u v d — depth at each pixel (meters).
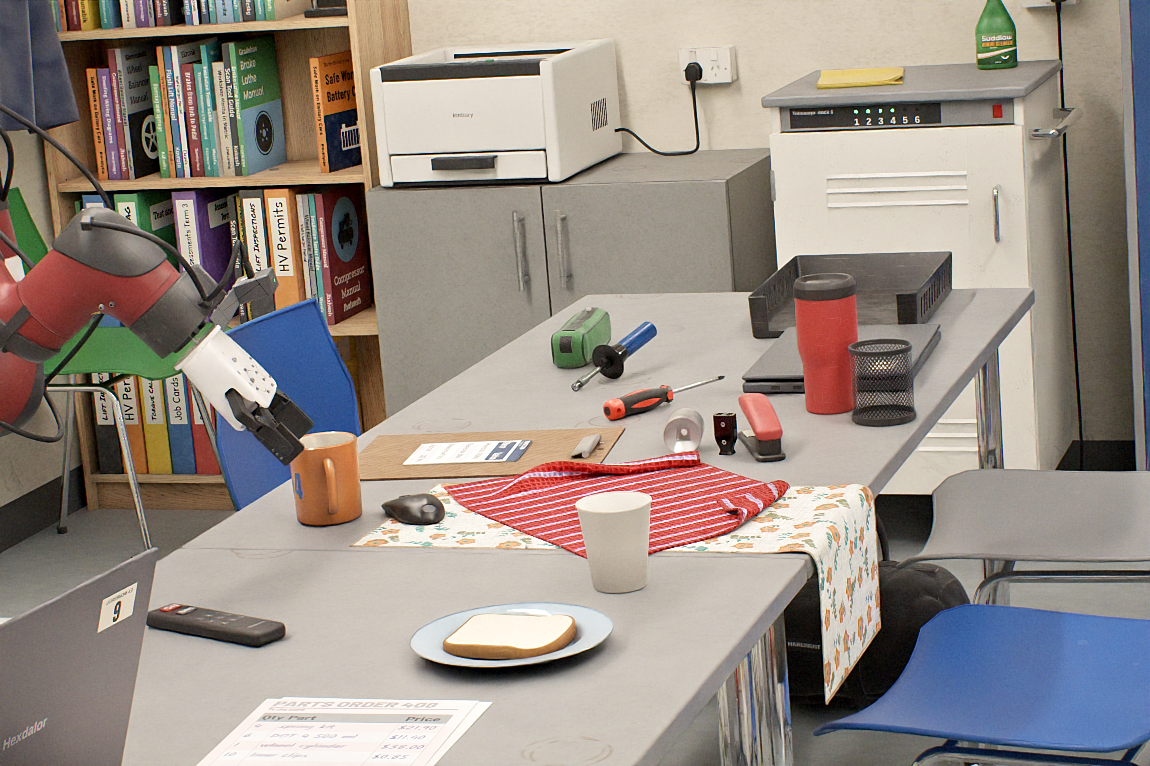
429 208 5.692
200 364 2.970
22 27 5.784
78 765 2.242
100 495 6.319
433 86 5.632
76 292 2.958
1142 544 3.802
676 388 3.742
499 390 3.821
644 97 5.971
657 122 5.974
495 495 3.223
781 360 3.742
